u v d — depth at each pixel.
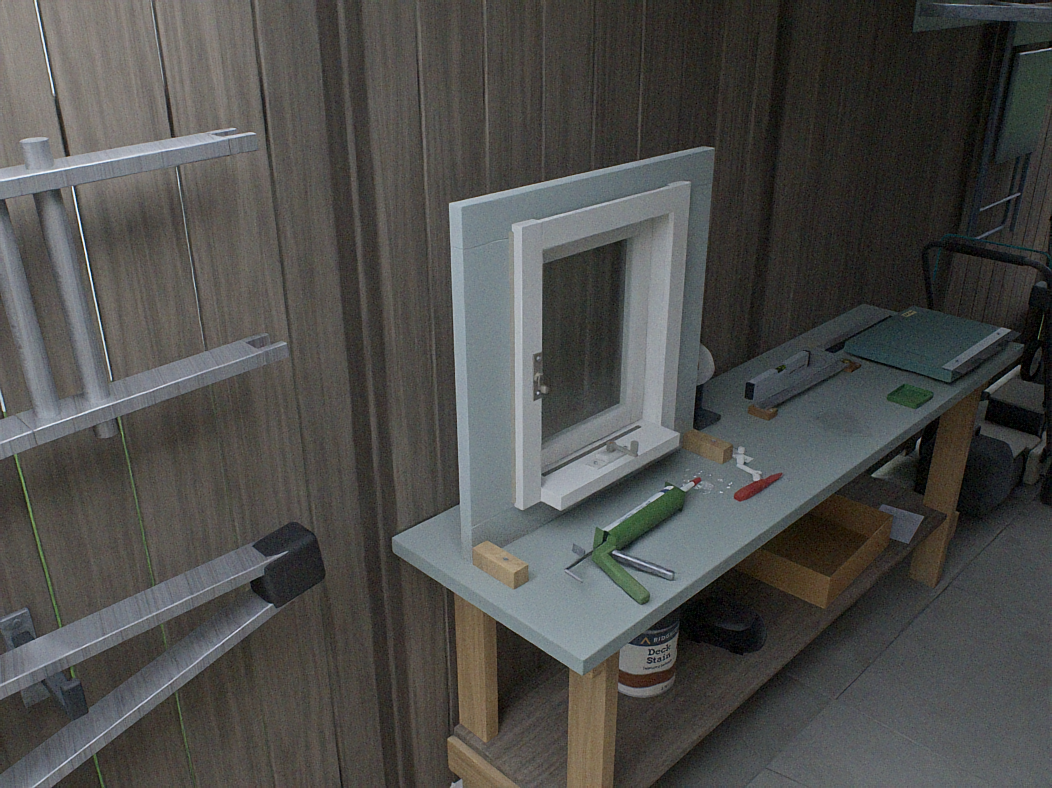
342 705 1.904
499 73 1.702
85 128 1.233
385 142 1.572
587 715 1.775
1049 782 2.309
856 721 2.497
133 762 1.585
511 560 1.715
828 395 2.434
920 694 2.586
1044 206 4.093
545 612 1.641
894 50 2.719
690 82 2.098
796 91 2.415
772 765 2.363
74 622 1.348
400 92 1.564
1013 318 4.251
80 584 1.420
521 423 1.712
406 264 1.682
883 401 2.401
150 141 1.298
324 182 1.512
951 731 2.463
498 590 1.698
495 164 1.760
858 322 2.909
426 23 1.559
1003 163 3.594
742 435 2.236
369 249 1.615
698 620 2.374
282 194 1.466
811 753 2.398
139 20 1.240
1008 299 4.120
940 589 3.012
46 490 1.340
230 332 1.473
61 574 1.394
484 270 1.562
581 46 1.827
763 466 2.102
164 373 1.304
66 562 1.394
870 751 2.403
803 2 2.318
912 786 2.301
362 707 1.948
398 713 2.035
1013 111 3.300
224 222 1.411
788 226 2.590
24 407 1.284
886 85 2.747
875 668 2.681
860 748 2.412
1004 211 3.720
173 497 1.489
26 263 1.231
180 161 1.195
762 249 2.529
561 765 2.014
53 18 1.168
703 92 2.142
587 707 1.767
